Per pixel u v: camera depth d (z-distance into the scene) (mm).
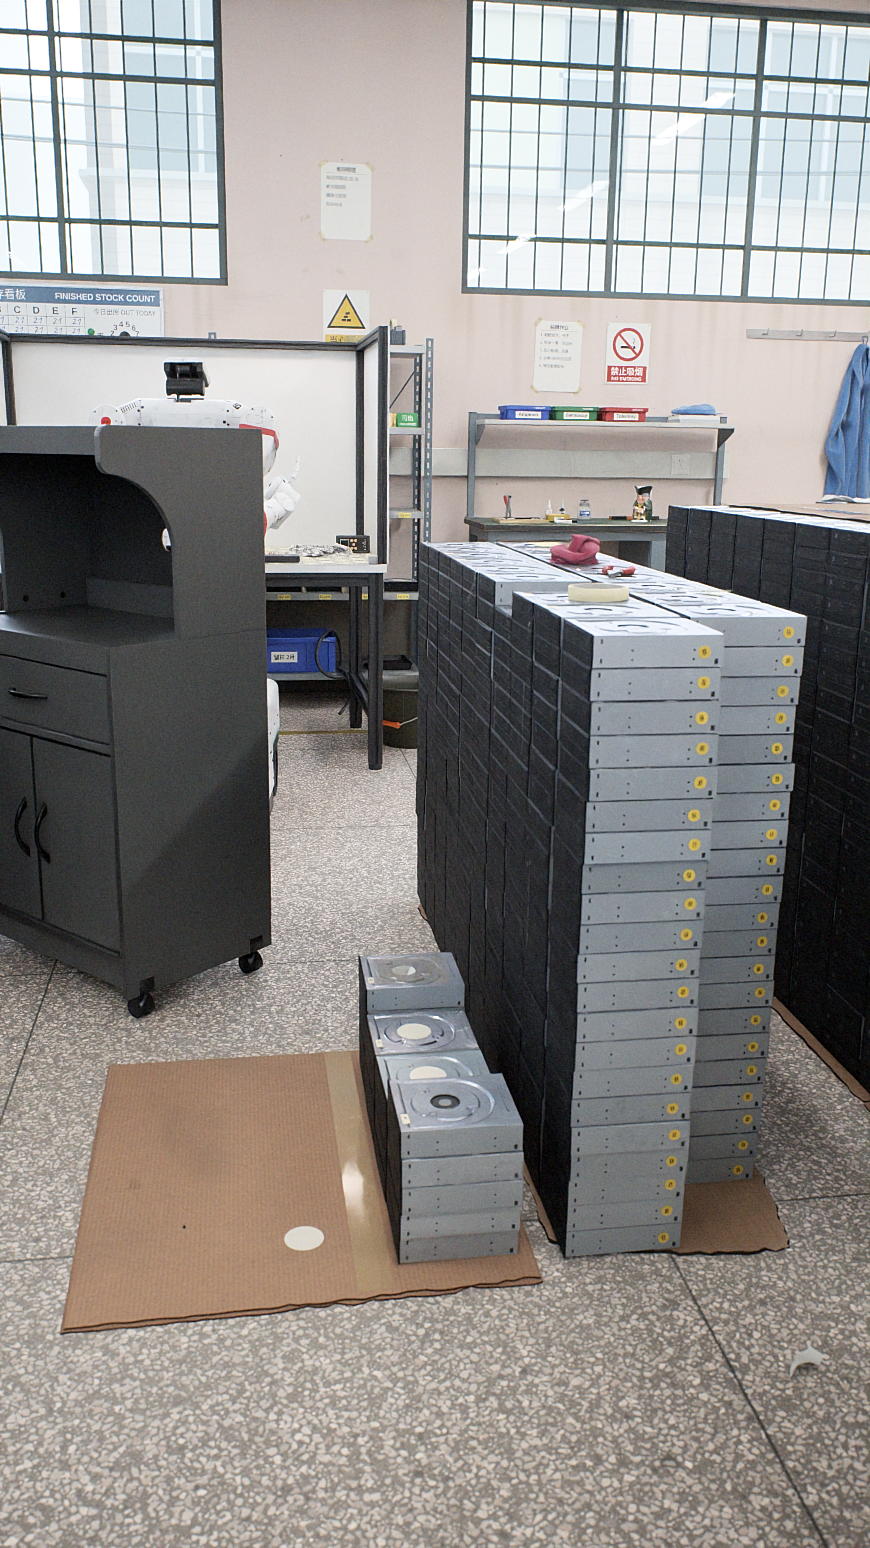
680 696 1575
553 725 1730
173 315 5312
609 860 1605
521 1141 1718
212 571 2424
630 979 1664
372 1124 2053
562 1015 1731
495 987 2199
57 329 5246
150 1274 1716
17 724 2533
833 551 2306
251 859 2635
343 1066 2298
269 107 5171
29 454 2728
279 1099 2179
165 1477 1389
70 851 2506
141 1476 1390
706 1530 1331
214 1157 1999
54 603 2839
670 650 1554
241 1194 1902
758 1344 1609
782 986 2580
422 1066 1953
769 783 1787
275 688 3921
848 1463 1422
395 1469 1404
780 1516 1350
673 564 3154
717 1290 1711
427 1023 2098
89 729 2387
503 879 2102
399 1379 1540
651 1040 1688
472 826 2367
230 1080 2241
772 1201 1907
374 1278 1715
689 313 5632
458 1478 1393
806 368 5772
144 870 2420
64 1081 2244
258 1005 2558
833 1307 1681
